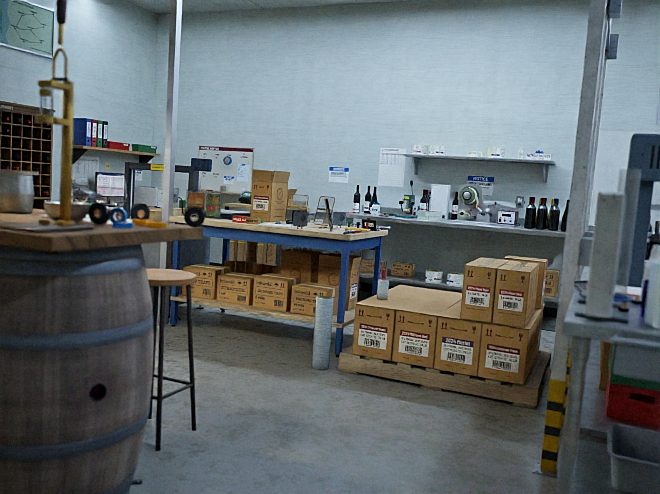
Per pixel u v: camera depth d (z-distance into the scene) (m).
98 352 2.001
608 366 3.193
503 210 6.057
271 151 7.520
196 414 3.136
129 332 2.099
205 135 7.880
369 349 3.945
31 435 1.929
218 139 7.807
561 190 6.244
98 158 7.370
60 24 1.857
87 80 7.098
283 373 3.900
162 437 2.836
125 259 2.110
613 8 3.077
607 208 1.735
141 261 2.219
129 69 7.690
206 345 4.421
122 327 2.071
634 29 5.896
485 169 6.528
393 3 6.807
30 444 1.933
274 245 7.063
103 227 2.082
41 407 1.924
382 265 6.527
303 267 4.901
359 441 2.942
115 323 2.049
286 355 4.307
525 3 6.267
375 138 6.986
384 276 4.156
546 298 5.681
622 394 2.900
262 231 4.524
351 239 4.229
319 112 7.237
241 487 2.428
